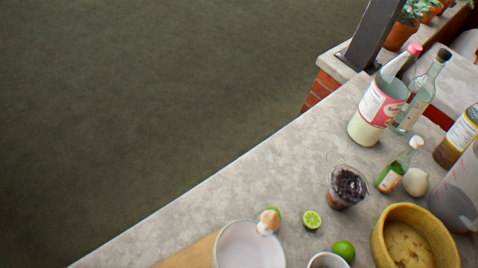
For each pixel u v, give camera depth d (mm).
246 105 2193
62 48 2167
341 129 979
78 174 1504
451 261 648
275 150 858
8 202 1302
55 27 2317
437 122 1459
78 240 1267
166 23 2720
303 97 2397
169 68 2296
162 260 569
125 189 1511
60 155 1555
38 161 1495
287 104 2296
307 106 1435
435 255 692
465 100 1469
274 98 2315
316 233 689
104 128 1760
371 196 802
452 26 3161
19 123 1627
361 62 1326
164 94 2087
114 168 1585
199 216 662
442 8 1830
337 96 1103
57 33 2272
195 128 1931
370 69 1344
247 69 2504
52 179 1445
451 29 3268
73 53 2159
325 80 1341
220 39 2731
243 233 634
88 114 1804
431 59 1714
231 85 2316
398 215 742
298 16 3386
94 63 2139
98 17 2548
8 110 1668
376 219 749
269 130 2061
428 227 721
